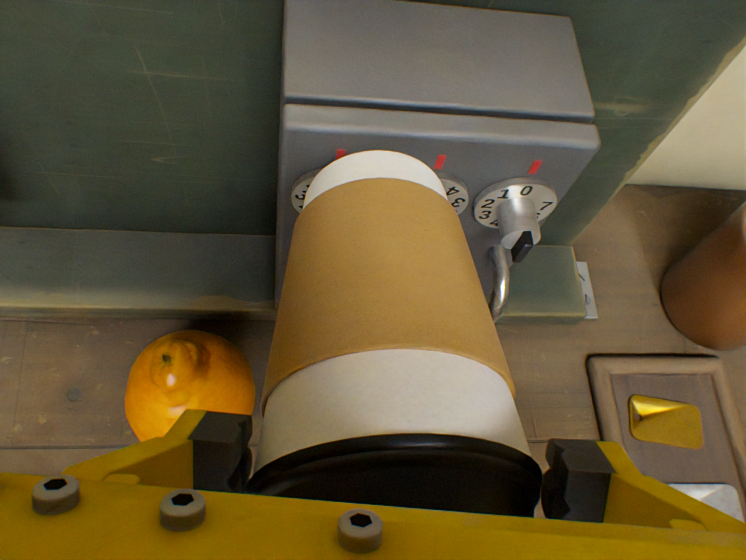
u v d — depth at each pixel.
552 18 0.262
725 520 0.107
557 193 0.263
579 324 0.443
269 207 0.388
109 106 0.302
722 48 0.286
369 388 0.126
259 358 0.399
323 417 0.125
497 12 0.258
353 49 0.238
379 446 0.117
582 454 0.130
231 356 0.338
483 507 0.117
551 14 0.265
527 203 0.256
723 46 0.285
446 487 0.116
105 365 0.383
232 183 0.364
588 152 0.238
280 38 0.270
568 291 0.432
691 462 0.404
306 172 0.242
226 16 0.258
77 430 0.364
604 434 0.402
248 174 0.357
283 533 0.083
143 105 0.303
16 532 0.080
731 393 0.423
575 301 0.429
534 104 0.239
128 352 0.388
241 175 0.357
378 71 0.235
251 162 0.347
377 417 0.121
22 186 0.357
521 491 0.126
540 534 0.086
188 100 0.301
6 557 0.075
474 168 0.245
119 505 0.087
